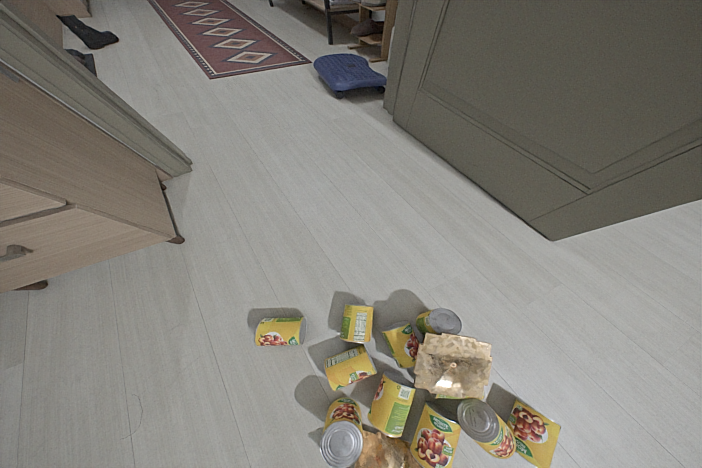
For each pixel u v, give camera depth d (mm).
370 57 1434
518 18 466
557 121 512
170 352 505
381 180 829
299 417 451
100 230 436
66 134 454
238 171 828
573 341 548
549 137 544
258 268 622
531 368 513
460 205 776
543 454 383
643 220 769
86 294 567
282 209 738
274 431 438
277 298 579
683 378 513
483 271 642
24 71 431
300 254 651
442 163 894
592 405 480
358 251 663
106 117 557
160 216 578
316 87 1195
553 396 486
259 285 596
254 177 814
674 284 641
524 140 600
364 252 662
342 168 857
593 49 405
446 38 613
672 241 724
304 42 1531
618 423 464
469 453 431
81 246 452
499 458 393
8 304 548
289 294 586
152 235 517
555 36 436
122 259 622
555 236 679
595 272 653
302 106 1087
